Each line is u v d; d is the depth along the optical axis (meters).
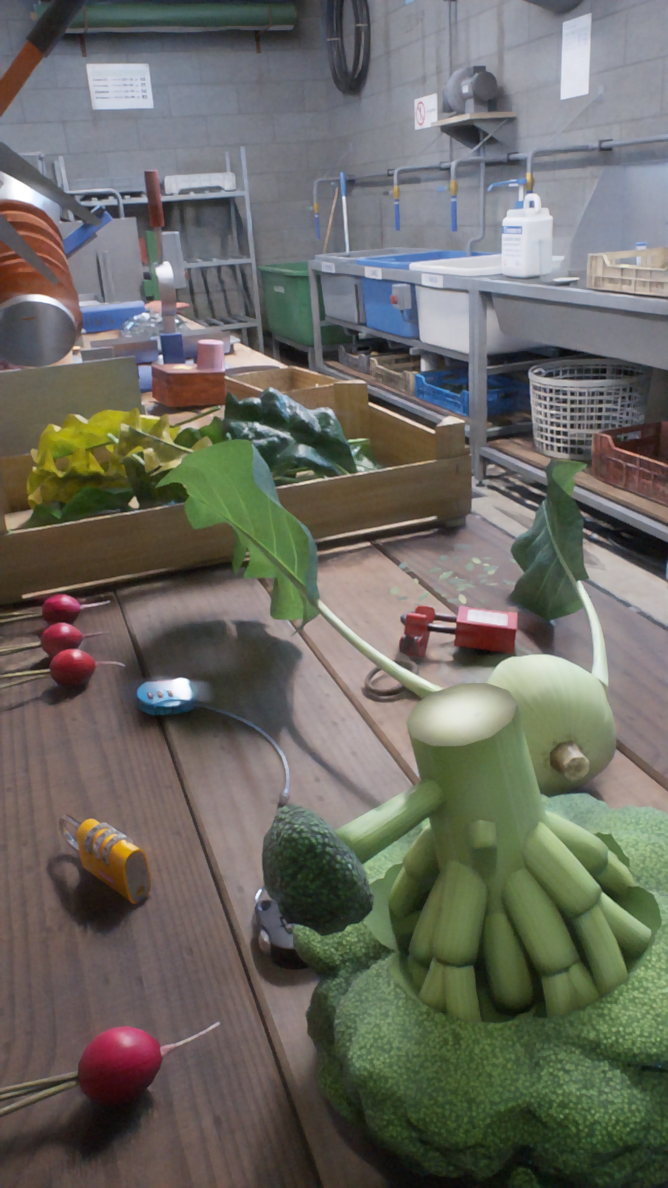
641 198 3.602
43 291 1.310
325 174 6.916
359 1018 0.311
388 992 0.313
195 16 5.952
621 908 0.304
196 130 6.508
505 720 0.287
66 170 6.322
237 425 0.935
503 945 0.303
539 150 3.802
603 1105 0.265
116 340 1.775
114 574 0.844
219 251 6.858
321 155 6.856
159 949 0.436
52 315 1.447
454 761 0.284
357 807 0.528
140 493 0.888
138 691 0.643
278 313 6.426
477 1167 0.271
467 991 0.297
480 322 3.649
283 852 0.258
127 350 1.708
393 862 0.370
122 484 1.007
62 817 0.497
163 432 0.922
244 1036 0.387
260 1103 0.358
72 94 6.171
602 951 0.293
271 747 0.592
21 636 0.776
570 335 3.170
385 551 0.908
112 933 0.448
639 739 0.572
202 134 6.530
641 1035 0.274
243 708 0.640
